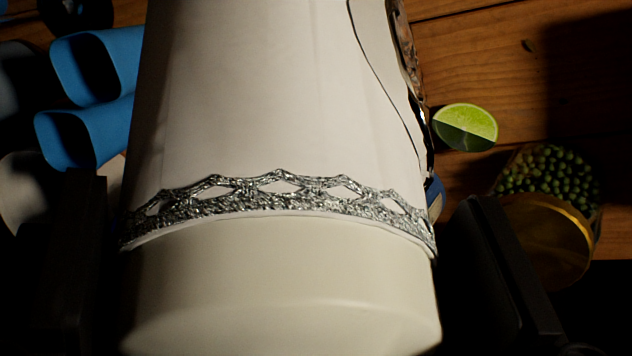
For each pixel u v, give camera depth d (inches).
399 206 5.02
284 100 5.10
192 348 4.46
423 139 5.91
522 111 18.69
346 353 4.59
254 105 5.05
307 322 4.29
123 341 4.53
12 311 4.01
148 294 4.45
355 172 4.89
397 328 4.54
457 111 18.88
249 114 5.00
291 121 4.98
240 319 4.20
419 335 4.73
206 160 4.81
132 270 4.74
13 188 26.39
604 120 17.87
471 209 5.34
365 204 4.71
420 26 18.78
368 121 5.31
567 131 18.42
